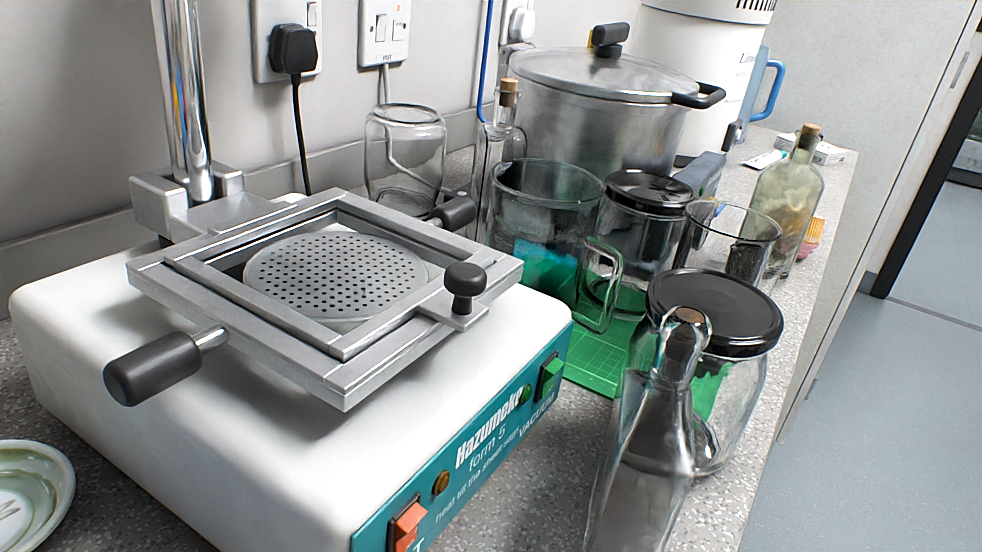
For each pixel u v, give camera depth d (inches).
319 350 11.66
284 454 10.91
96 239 20.63
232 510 11.51
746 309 15.29
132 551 13.03
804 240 29.16
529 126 27.40
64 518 13.47
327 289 13.64
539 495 15.74
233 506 11.42
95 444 14.21
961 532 63.01
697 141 39.75
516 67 27.18
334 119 28.91
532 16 38.54
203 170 15.76
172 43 14.05
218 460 11.09
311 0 24.95
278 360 11.35
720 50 36.98
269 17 23.56
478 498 15.42
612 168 26.72
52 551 12.78
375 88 30.55
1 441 13.91
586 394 19.44
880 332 97.07
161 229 15.65
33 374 14.77
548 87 25.81
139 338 13.13
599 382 19.85
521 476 16.21
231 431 11.24
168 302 12.75
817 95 52.76
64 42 18.16
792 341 23.66
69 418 14.53
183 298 12.36
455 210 17.51
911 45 48.08
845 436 74.15
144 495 14.26
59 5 17.71
